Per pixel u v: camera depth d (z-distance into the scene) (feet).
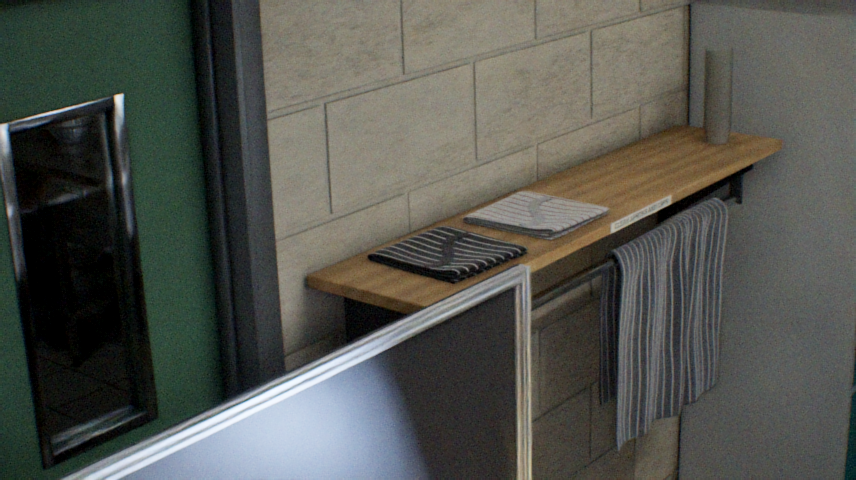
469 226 8.101
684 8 10.195
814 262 10.114
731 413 10.949
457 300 6.403
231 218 7.047
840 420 10.315
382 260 7.506
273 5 6.867
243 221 6.992
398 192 7.929
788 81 9.858
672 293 9.242
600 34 9.317
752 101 10.093
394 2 7.589
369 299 7.125
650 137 9.987
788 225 10.175
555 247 7.683
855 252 9.872
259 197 7.004
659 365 9.298
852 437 10.470
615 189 8.736
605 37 9.374
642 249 8.791
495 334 6.801
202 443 5.340
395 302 7.010
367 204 7.732
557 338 9.554
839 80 9.594
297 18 7.018
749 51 9.996
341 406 5.969
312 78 7.185
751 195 10.313
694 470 11.335
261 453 5.618
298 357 7.478
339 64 7.329
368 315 7.578
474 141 8.418
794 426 10.597
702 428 11.172
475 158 8.457
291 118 7.117
